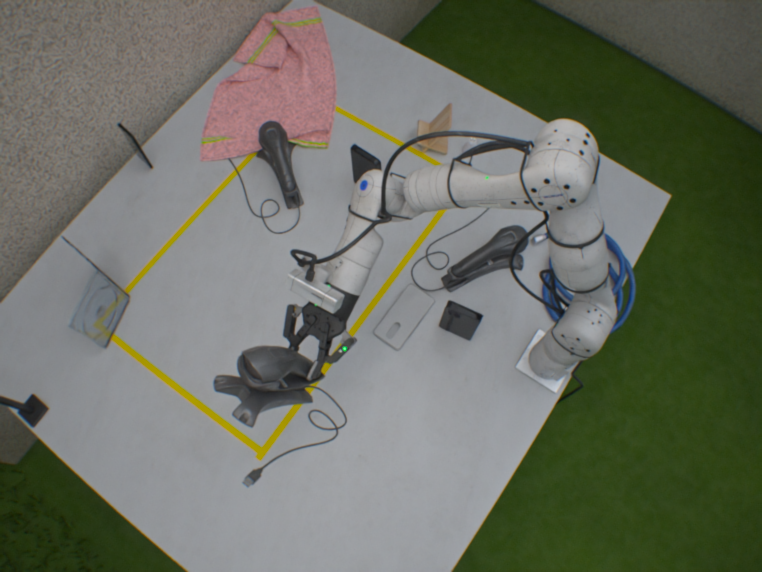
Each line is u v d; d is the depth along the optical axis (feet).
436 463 4.226
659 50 8.419
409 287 4.680
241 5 5.436
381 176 3.072
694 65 8.212
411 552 4.001
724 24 7.355
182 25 4.951
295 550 4.001
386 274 4.756
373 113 5.327
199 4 4.964
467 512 4.101
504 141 2.525
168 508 4.090
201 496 4.126
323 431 4.306
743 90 7.967
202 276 4.745
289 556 3.985
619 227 4.922
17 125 4.084
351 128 5.266
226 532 4.038
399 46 5.625
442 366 4.487
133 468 4.189
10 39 3.606
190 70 5.404
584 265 2.930
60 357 4.488
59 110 4.356
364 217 3.093
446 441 4.283
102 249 4.831
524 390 4.420
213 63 5.623
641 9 8.052
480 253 4.463
